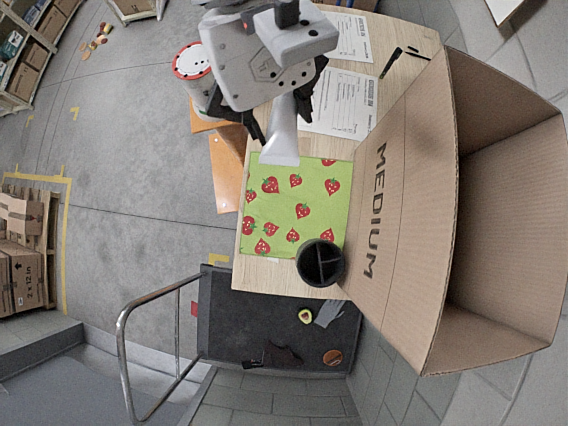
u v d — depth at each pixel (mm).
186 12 1697
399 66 643
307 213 605
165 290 837
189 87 525
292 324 1251
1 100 1390
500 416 249
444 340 243
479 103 275
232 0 153
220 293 1275
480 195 410
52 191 1566
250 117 272
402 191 302
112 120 1606
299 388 1272
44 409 572
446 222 193
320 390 1254
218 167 1532
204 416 903
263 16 112
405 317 231
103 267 1496
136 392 1089
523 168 289
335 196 607
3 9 760
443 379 502
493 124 310
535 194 258
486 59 450
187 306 1462
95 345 1429
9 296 971
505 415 237
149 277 1484
